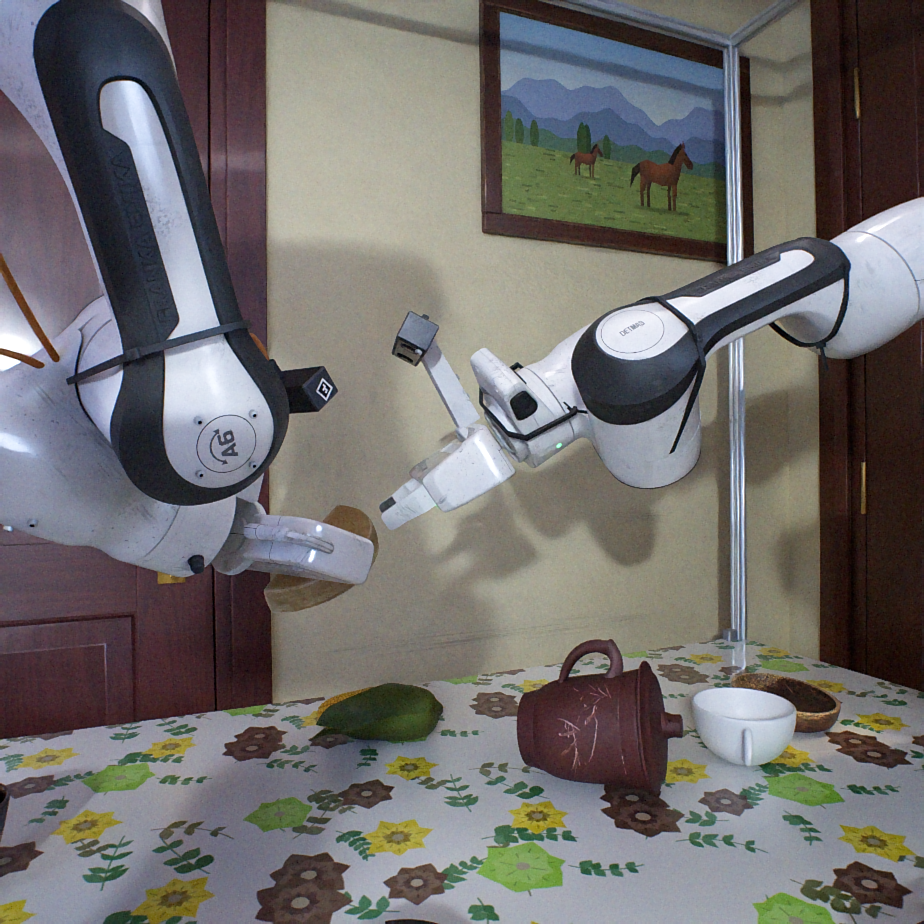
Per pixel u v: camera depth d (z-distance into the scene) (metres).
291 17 1.131
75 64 0.305
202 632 1.102
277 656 1.126
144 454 0.373
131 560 0.490
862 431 1.374
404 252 1.205
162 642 1.079
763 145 1.512
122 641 1.064
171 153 0.338
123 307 0.346
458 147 1.242
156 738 0.814
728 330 0.556
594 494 1.350
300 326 1.139
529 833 0.601
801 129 1.489
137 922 0.484
